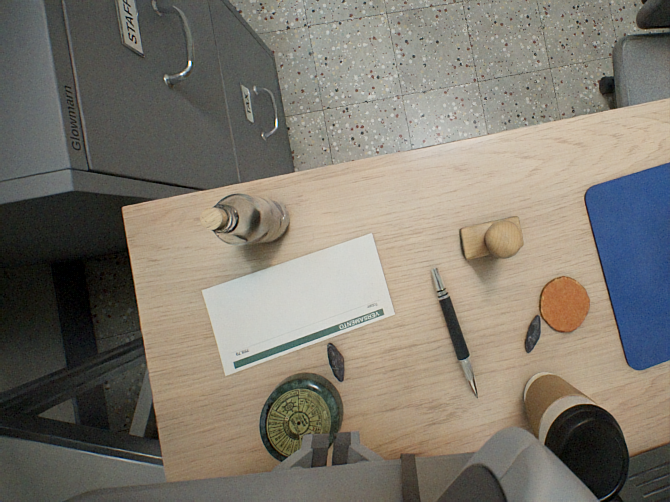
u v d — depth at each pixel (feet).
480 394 1.182
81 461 1.622
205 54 2.213
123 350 2.559
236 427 1.111
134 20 1.623
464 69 3.717
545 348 1.208
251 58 2.941
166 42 1.842
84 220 1.667
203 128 2.037
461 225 1.200
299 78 3.563
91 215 1.598
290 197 1.155
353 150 3.580
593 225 1.228
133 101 1.535
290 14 3.582
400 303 1.172
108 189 1.327
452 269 1.191
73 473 1.617
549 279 1.219
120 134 1.431
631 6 3.914
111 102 1.416
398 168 1.190
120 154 1.413
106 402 3.284
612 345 1.229
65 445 1.632
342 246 1.157
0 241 1.723
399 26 3.675
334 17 3.620
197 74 2.079
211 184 2.013
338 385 1.143
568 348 1.215
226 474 1.103
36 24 1.201
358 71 3.617
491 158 1.219
